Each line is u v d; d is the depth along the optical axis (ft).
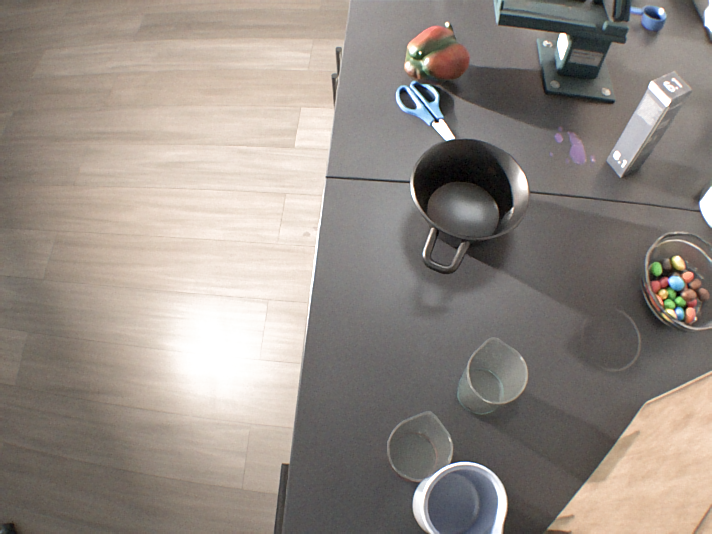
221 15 6.898
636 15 2.574
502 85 2.337
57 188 5.810
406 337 1.874
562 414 1.744
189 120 6.126
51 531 4.277
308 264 5.329
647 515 1.020
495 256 1.991
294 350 4.979
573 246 2.000
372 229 2.048
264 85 6.309
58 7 7.276
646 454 1.330
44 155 6.025
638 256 1.977
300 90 6.255
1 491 4.414
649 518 0.999
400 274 1.971
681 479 1.006
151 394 4.827
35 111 6.345
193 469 4.544
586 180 2.122
